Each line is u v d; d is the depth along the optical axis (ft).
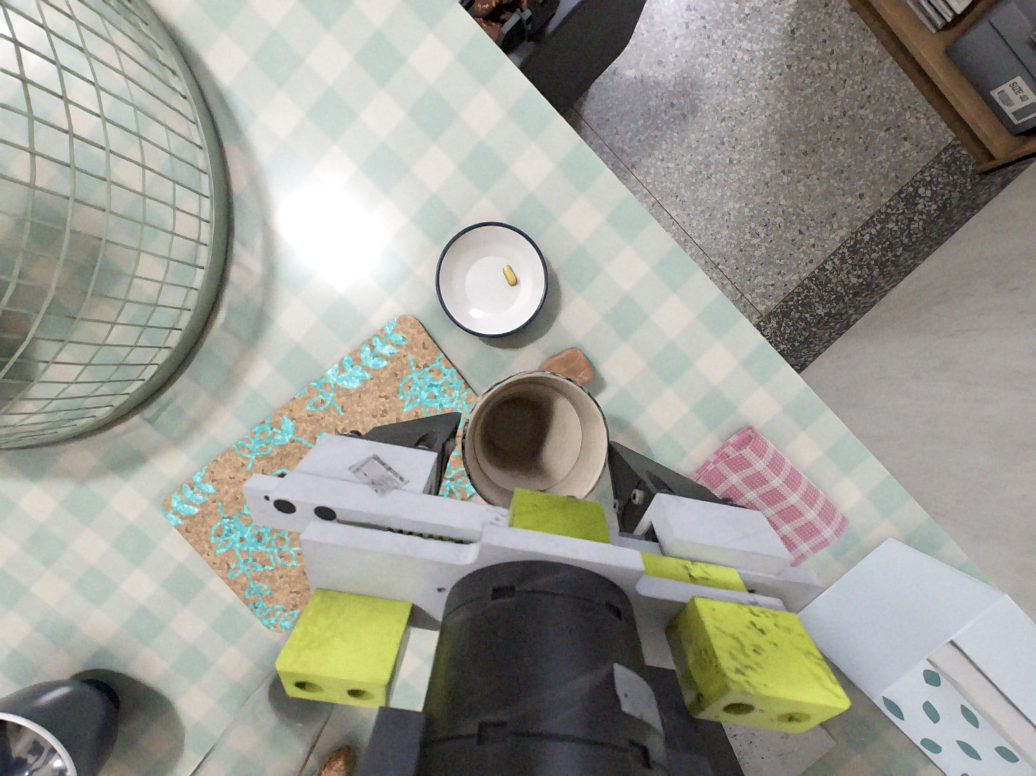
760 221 3.237
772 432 0.949
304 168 0.873
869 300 3.096
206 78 0.850
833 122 3.141
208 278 0.870
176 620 1.013
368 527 0.340
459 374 0.923
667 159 3.176
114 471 0.963
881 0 2.855
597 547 0.303
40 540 0.985
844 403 2.478
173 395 0.938
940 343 2.269
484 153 0.869
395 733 0.234
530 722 0.205
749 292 3.310
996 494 1.529
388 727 0.236
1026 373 1.786
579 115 3.134
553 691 0.218
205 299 0.882
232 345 0.923
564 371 0.835
